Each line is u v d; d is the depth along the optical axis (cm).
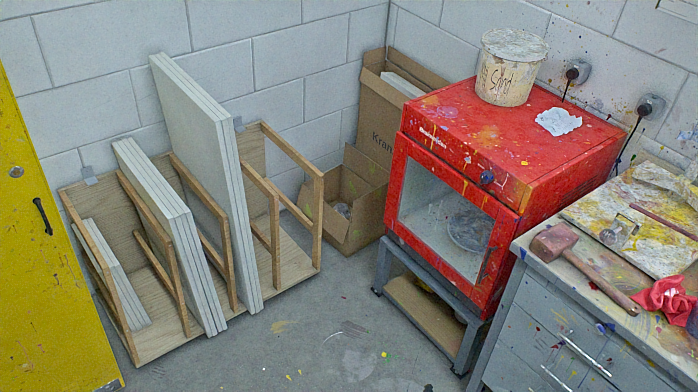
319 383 220.6
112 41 188.3
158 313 234.1
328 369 225.5
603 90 189.6
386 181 267.9
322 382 221.0
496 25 214.9
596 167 185.7
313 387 219.1
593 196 171.8
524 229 176.3
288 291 254.6
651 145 183.3
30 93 181.6
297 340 235.1
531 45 188.5
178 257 195.3
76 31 179.3
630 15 173.2
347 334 238.8
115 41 188.9
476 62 230.3
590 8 182.6
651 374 140.3
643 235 159.7
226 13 209.0
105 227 226.7
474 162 176.3
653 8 167.0
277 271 238.2
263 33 224.6
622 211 167.2
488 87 193.1
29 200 146.3
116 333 232.5
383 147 275.5
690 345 134.9
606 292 144.3
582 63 189.3
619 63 181.7
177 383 217.1
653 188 176.6
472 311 206.3
